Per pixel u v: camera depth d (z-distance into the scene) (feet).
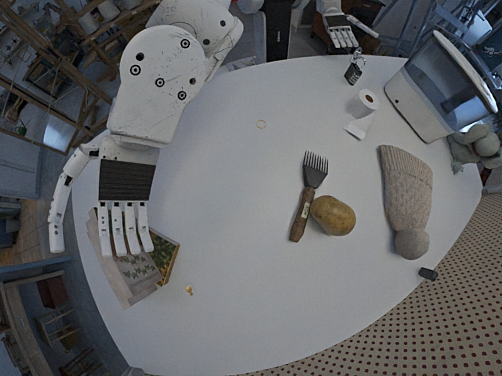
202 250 0.979
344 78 1.235
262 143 1.110
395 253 0.901
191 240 0.993
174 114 0.434
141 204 0.666
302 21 4.192
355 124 1.079
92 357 2.274
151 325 0.845
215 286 0.925
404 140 1.091
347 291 0.873
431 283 0.710
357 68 1.046
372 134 1.107
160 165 1.106
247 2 0.933
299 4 1.041
